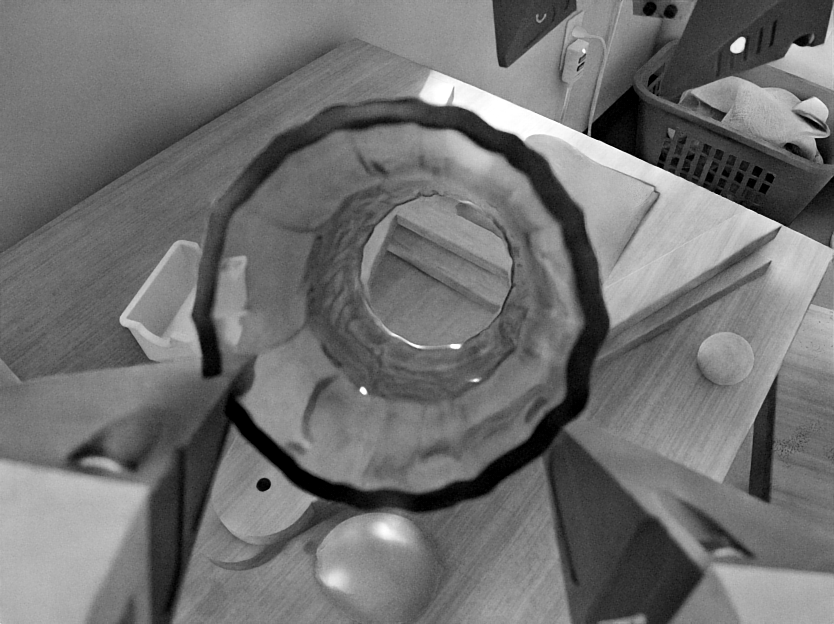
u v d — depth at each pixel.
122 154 0.621
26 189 0.555
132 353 0.477
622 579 0.089
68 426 0.073
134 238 0.554
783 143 1.549
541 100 1.384
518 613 0.362
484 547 0.387
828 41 1.526
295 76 0.719
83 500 0.057
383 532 0.337
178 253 0.480
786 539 0.084
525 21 0.247
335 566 0.329
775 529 0.087
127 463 0.068
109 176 0.621
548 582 0.373
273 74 0.728
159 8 0.570
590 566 0.098
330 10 0.747
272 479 0.376
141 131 0.625
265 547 0.368
